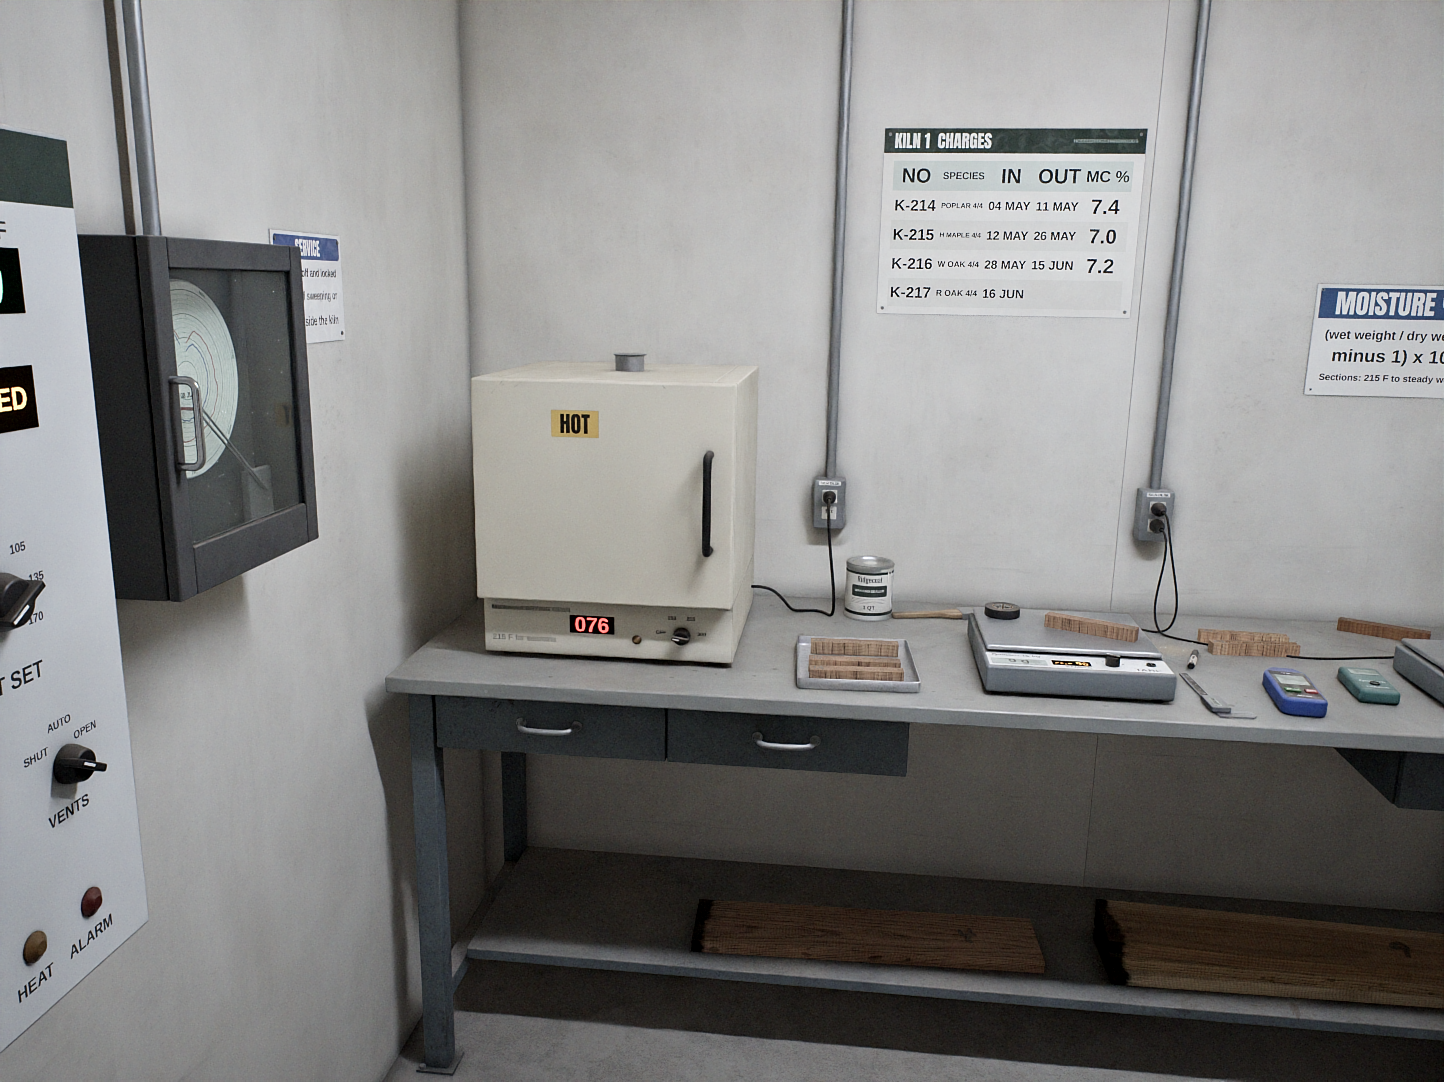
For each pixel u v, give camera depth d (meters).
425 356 2.466
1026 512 2.681
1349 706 2.106
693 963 2.478
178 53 1.532
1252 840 2.792
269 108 1.774
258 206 1.753
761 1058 2.489
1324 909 2.738
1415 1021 2.320
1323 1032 2.608
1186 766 2.770
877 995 2.717
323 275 1.972
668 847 2.983
